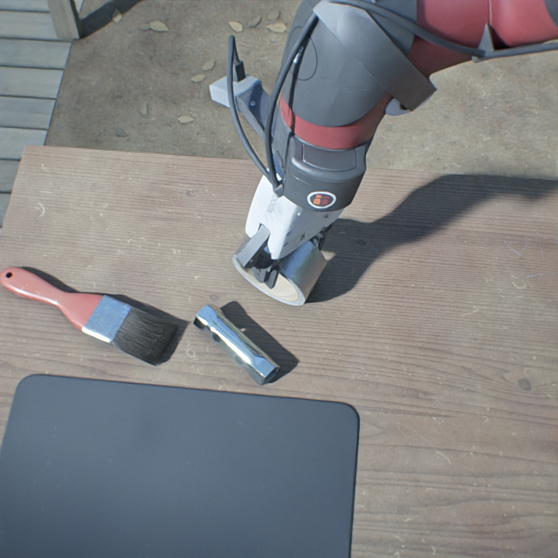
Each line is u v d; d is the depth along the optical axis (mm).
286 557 778
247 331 880
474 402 835
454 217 926
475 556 773
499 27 581
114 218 947
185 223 940
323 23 528
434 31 552
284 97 595
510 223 919
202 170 969
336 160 610
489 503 792
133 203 954
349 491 801
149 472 819
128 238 935
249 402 844
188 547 787
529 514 786
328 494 801
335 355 864
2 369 875
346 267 906
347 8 518
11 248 937
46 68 2033
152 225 941
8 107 1977
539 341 859
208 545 787
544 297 879
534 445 814
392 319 877
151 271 916
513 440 817
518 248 905
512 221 920
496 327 868
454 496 797
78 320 879
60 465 826
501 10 573
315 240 824
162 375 864
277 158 656
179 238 932
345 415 833
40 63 2030
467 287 889
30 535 799
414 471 809
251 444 826
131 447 830
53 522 803
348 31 521
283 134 632
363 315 881
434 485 802
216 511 800
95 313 879
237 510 799
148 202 954
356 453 819
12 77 2016
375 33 521
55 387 861
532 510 788
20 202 962
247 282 904
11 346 886
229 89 682
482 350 858
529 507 789
